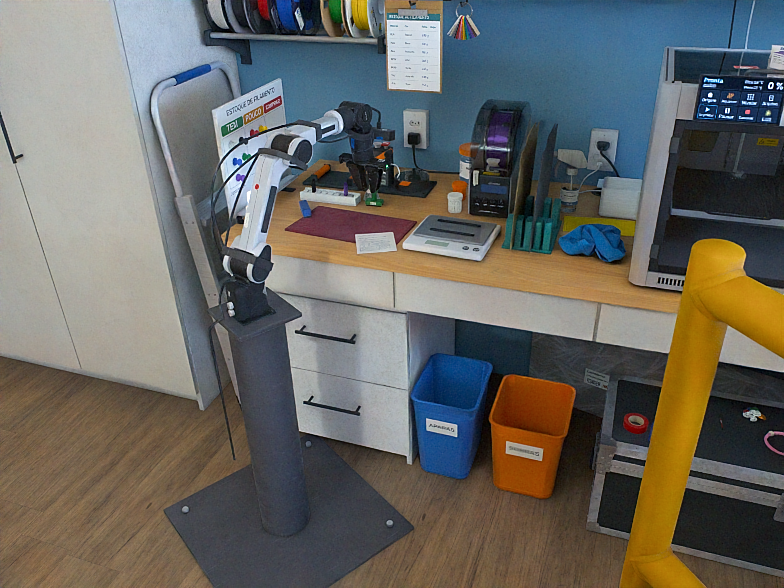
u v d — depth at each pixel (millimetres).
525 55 1977
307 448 2231
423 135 2167
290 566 1839
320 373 2081
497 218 1904
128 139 1920
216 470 2173
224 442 2285
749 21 1728
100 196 2063
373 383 2030
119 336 2355
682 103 1323
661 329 1553
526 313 1652
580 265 1653
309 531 1939
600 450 1770
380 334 1926
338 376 2064
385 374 1994
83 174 2042
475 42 2006
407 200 2033
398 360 1951
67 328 2430
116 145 1945
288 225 1901
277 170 1520
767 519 1703
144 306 2237
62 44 1837
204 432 2330
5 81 1967
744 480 1668
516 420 2187
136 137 1907
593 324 1605
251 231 1531
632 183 1913
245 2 1941
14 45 1893
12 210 2224
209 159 2233
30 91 1954
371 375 2014
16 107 2002
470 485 2090
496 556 1864
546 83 1995
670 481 1278
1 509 2057
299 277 1836
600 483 1825
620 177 2057
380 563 1855
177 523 1977
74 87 1894
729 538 1772
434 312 1743
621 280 1585
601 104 1972
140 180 1979
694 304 1101
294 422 1773
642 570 1395
